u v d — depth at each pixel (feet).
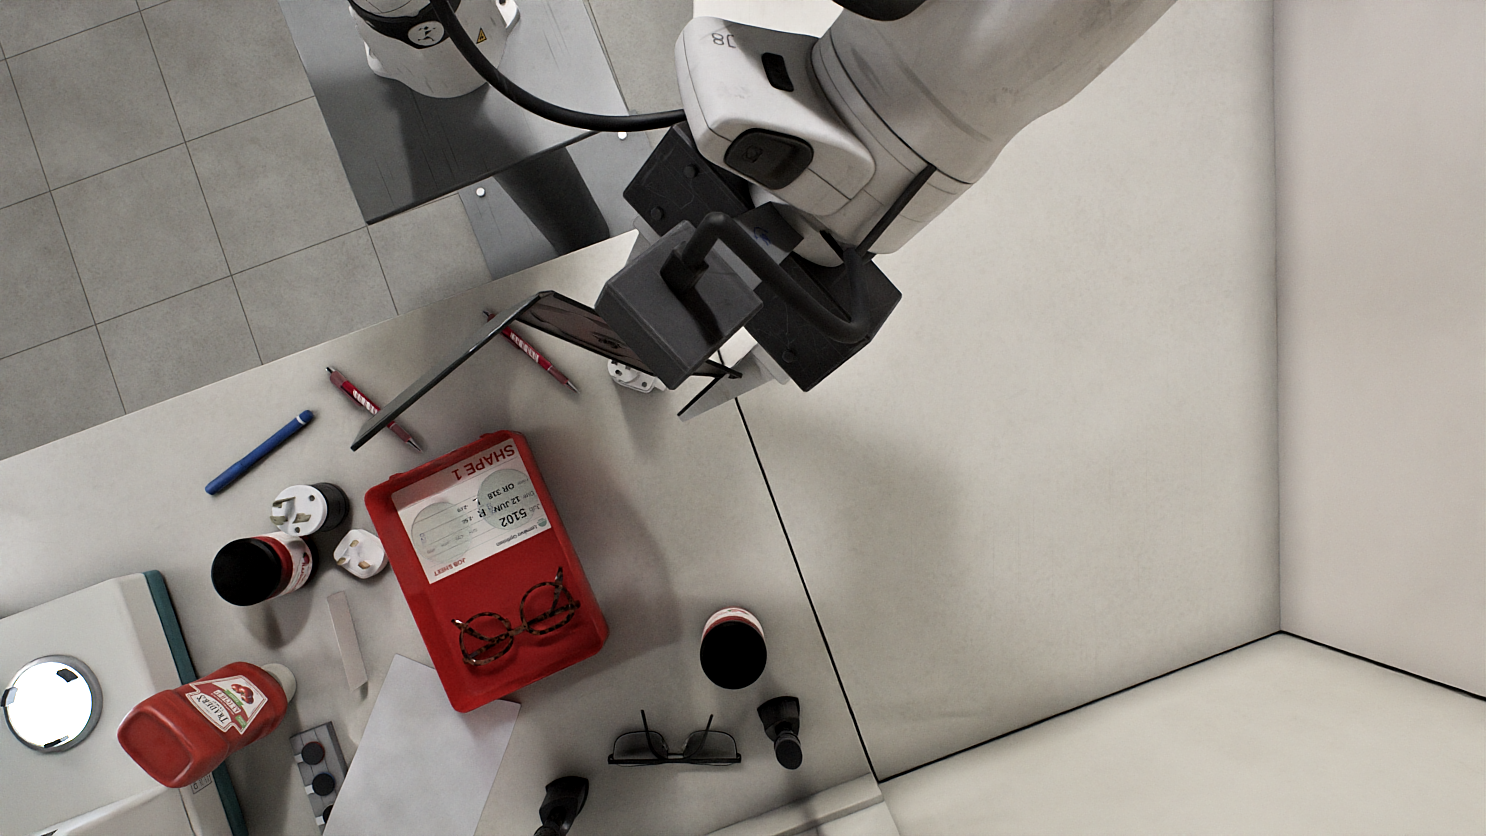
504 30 2.892
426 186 2.908
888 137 0.921
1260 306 2.680
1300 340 2.566
